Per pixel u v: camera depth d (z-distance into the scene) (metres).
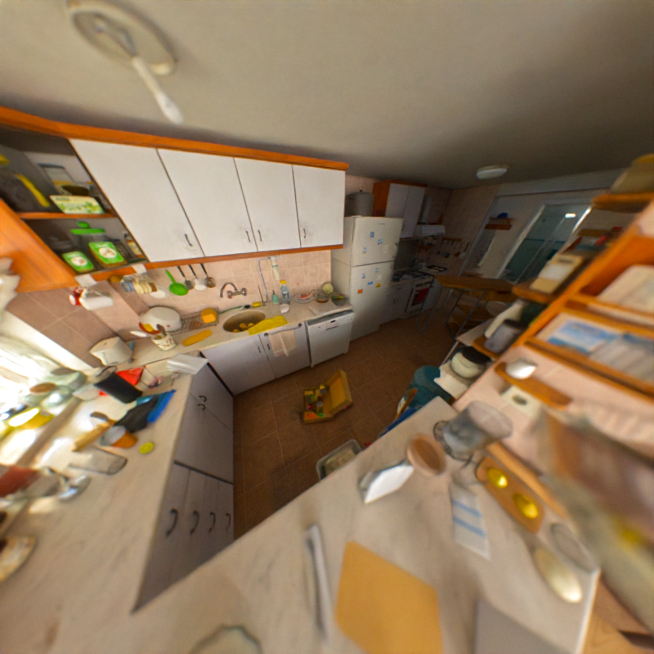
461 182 2.185
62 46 0.425
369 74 0.531
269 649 0.365
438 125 0.831
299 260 1.847
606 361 0.397
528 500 0.537
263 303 1.831
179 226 1.023
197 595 0.420
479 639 0.366
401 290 2.638
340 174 1.301
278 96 0.627
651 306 0.328
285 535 0.506
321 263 2.001
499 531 0.509
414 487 0.599
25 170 0.795
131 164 0.815
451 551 0.479
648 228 0.324
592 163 1.367
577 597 0.398
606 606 0.807
